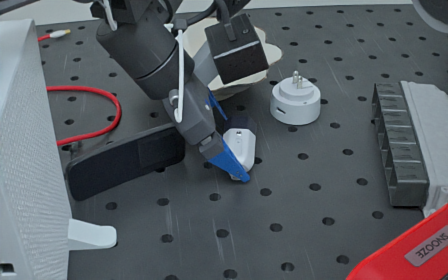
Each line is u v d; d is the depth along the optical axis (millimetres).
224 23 547
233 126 643
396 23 942
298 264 536
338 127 717
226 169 594
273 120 719
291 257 544
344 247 553
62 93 766
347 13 967
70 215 569
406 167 582
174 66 552
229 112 732
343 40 888
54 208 490
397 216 586
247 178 617
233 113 730
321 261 539
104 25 545
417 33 916
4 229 353
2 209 343
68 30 895
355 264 535
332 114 730
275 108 714
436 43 890
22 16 918
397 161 593
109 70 813
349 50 863
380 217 595
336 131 702
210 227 575
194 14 956
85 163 580
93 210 591
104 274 524
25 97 411
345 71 814
